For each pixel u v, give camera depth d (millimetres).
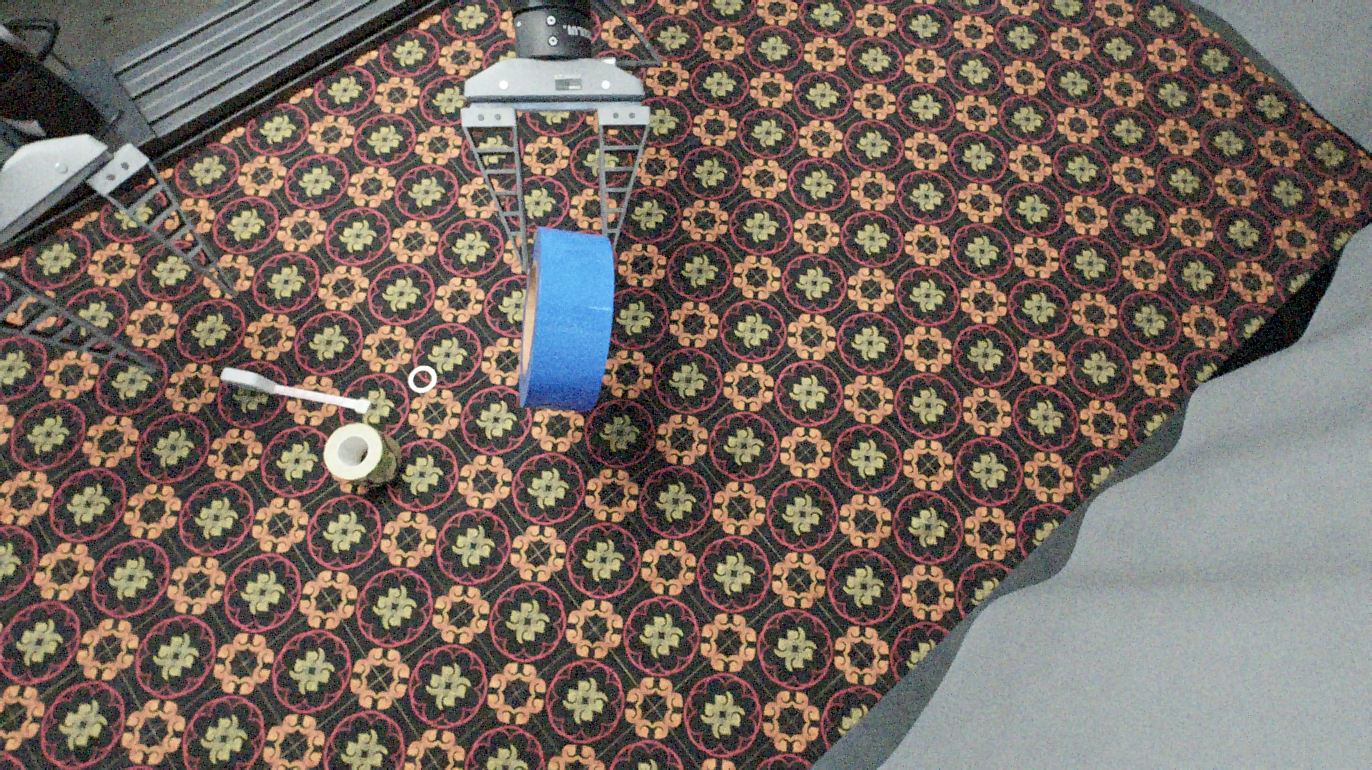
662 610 626
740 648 619
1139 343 723
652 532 646
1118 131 802
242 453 652
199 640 602
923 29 834
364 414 668
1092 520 650
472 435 666
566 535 642
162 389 667
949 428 687
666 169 761
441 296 707
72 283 696
